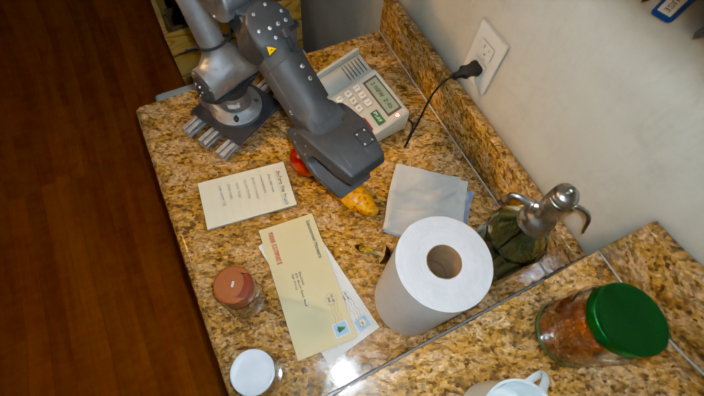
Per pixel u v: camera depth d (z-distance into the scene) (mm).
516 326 547
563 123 600
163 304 1414
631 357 421
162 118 842
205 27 651
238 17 515
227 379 642
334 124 541
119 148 1670
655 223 513
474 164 822
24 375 1302
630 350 413
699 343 520
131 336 1363
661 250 505
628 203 547
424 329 614
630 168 524
